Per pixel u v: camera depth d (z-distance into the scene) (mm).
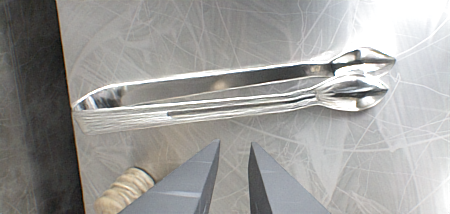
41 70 222
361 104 131
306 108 170
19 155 227
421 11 135
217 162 125
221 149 198
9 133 216
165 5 169
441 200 169
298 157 184
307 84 164
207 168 108
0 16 189
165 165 217
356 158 173
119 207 206
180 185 99
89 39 192
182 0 165
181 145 206
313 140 176
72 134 264
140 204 90
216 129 192
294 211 94
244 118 183
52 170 257
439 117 151
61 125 252
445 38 137
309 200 99
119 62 193
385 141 164
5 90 205
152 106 163
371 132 164
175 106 158
